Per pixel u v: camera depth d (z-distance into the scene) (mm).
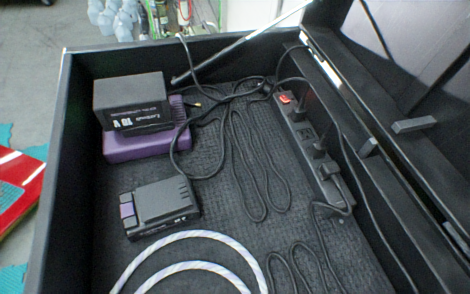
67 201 364
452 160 401
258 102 644
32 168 1995
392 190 408
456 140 391
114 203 462
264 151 556
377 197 413
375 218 428
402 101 456
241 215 468
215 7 1923
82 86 524
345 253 442
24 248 1730
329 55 548
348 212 438
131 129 480
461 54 358
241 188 493
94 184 482
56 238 318
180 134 511
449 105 392
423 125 409
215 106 615
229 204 478
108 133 499
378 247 434
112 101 433
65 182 369
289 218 471
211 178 508
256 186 497
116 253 414
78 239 374
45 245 295
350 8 549
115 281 391
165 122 494
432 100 415
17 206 1785
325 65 752
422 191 518
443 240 363
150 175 501
